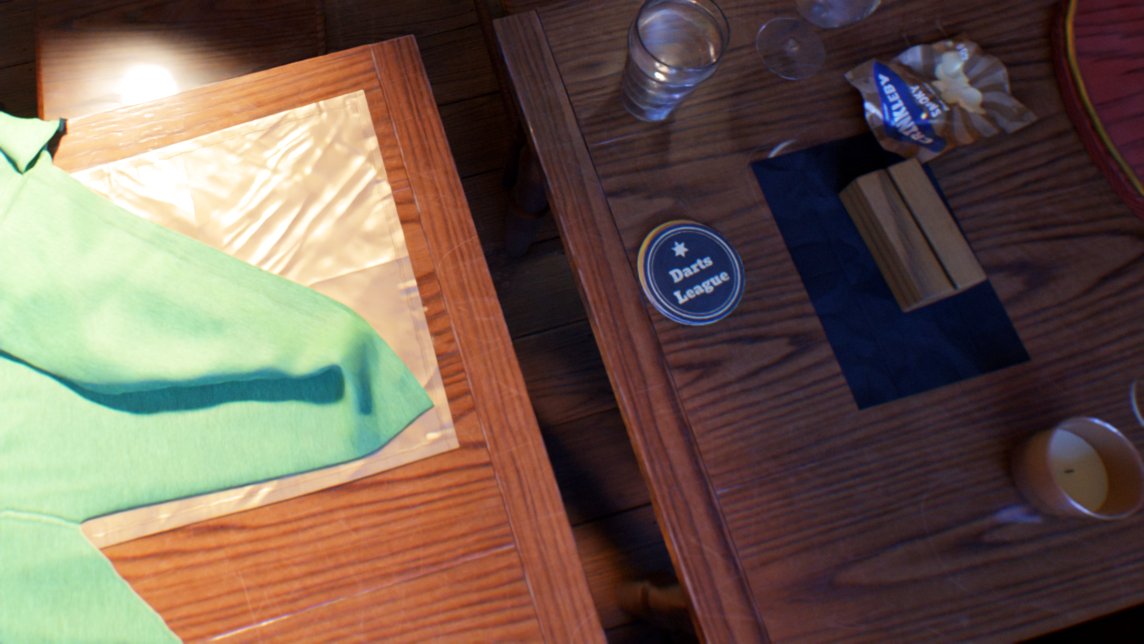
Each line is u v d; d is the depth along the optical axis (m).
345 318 0.992
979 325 0.983
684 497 0.922
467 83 1.913
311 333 0.986
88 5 1.497
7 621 0.887
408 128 1.086
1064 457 0.904
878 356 0.973
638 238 1.029
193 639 0.881
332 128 1.087
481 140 1.862
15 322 0.989
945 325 0.984
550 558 0.903
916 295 0.957
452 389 0.968
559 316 1.719
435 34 1.963
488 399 0.963
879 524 0.909
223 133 1.087
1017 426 0.943
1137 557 0.894
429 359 0.979
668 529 0.912
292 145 1.080
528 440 0.946
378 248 1.028
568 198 1.049
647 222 1.036
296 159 1.073
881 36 1.123
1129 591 0.882
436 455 0.942
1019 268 1.008
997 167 1.054
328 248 1.029
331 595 0.893
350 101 1.101
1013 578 0.889
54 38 1.474
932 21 1.130
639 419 0.953
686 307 0.988
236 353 0.967
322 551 0.909
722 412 0.954
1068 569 0.891
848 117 1.082
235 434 0.951
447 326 0.994
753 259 1.017
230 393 0.967
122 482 0.934
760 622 0.878
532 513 0.919
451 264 1.021
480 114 1.884
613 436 1.633
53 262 1.007
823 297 0.998
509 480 0.932
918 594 0.885
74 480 0.936
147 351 0.971
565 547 0.906
